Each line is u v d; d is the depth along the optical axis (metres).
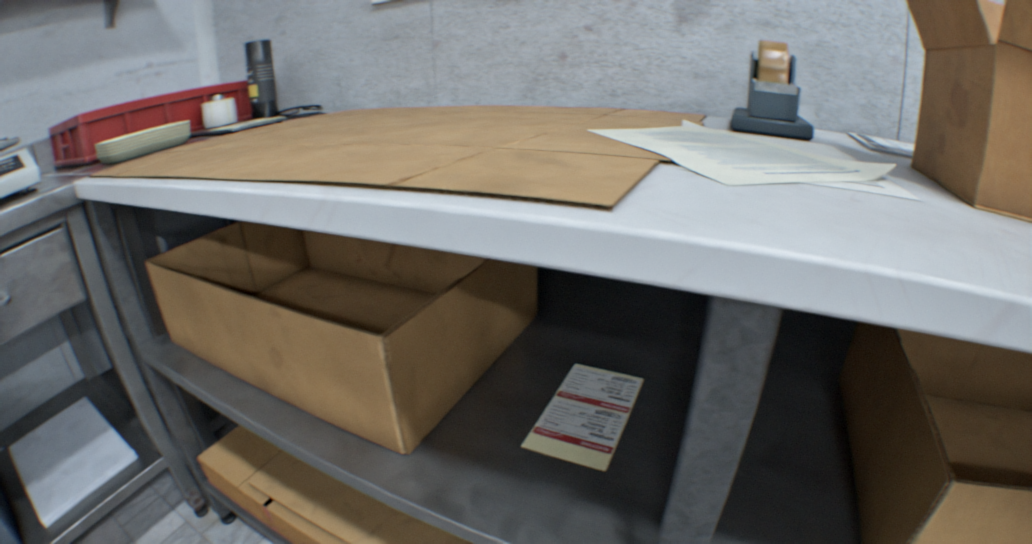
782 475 0.479
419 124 0.683
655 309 0.849
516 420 0.593
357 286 0.954
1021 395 0.482
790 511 0.431
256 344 0.589
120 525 0.888
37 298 0.579
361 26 1.094
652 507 0.458
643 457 0.526
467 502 0.473
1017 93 0.245
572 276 0.986
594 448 0.542
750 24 0.752
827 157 0.450
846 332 0.747
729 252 0.219
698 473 0.296
